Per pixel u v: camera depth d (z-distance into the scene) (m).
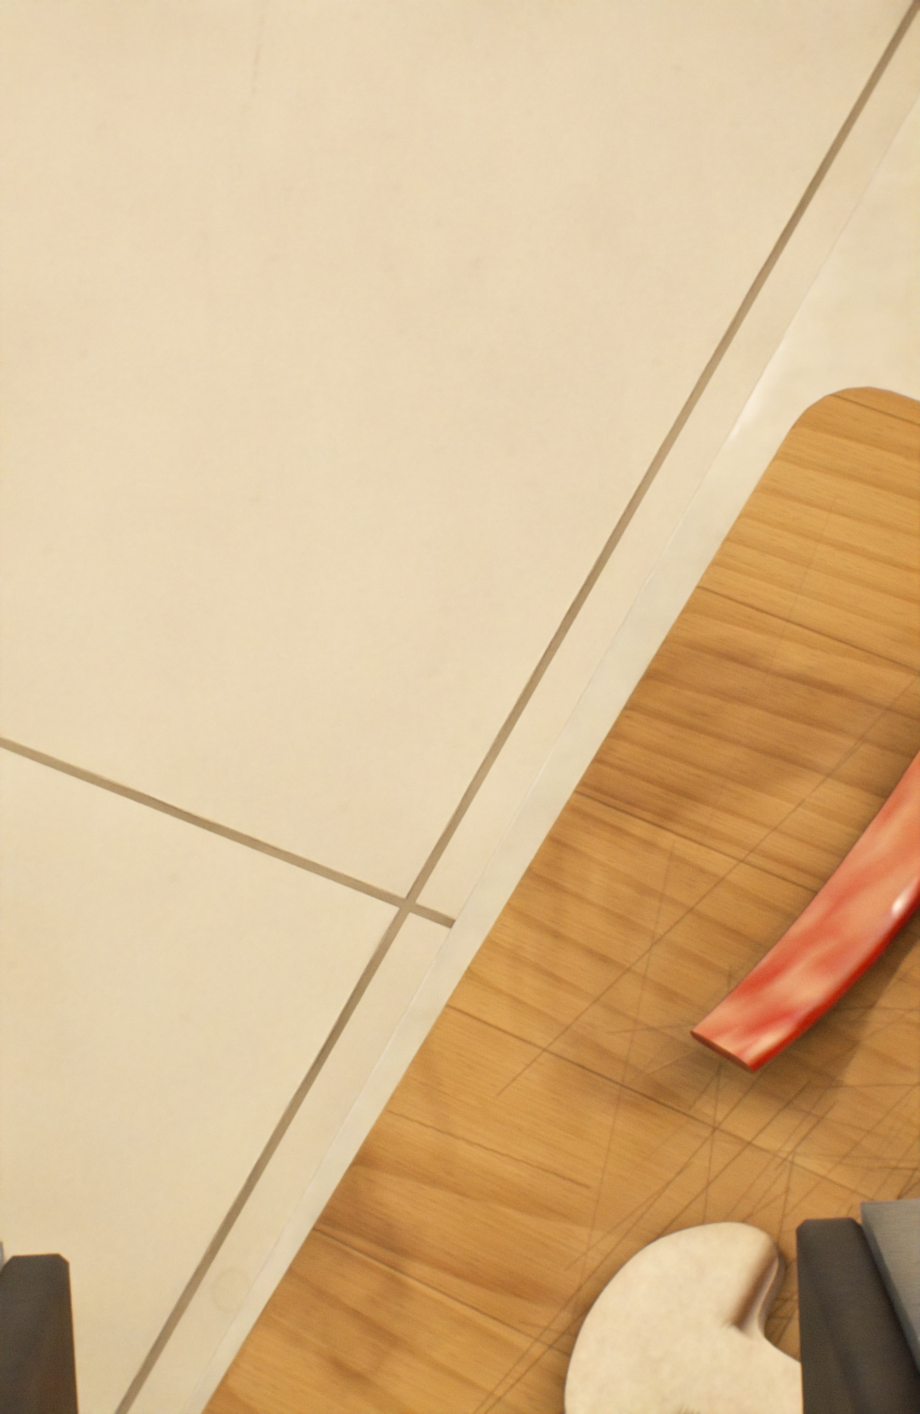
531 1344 0.552
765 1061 0.551
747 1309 0.541
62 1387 0.112
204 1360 1.599
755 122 1.838
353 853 1.699
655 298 1.803
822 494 0.609
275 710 1.745
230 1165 1.640
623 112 1.861
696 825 0.586
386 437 1.803
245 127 1.916
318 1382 0.558
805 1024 0.556
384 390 1.817
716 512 0.639
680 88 1.859
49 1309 0.110
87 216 1.914
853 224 0.660
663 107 1.856
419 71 1.905
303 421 1.820
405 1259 0.564
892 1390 0.099
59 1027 1.693
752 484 0.640
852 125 1.824
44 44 1.976
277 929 1.690
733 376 1.771
